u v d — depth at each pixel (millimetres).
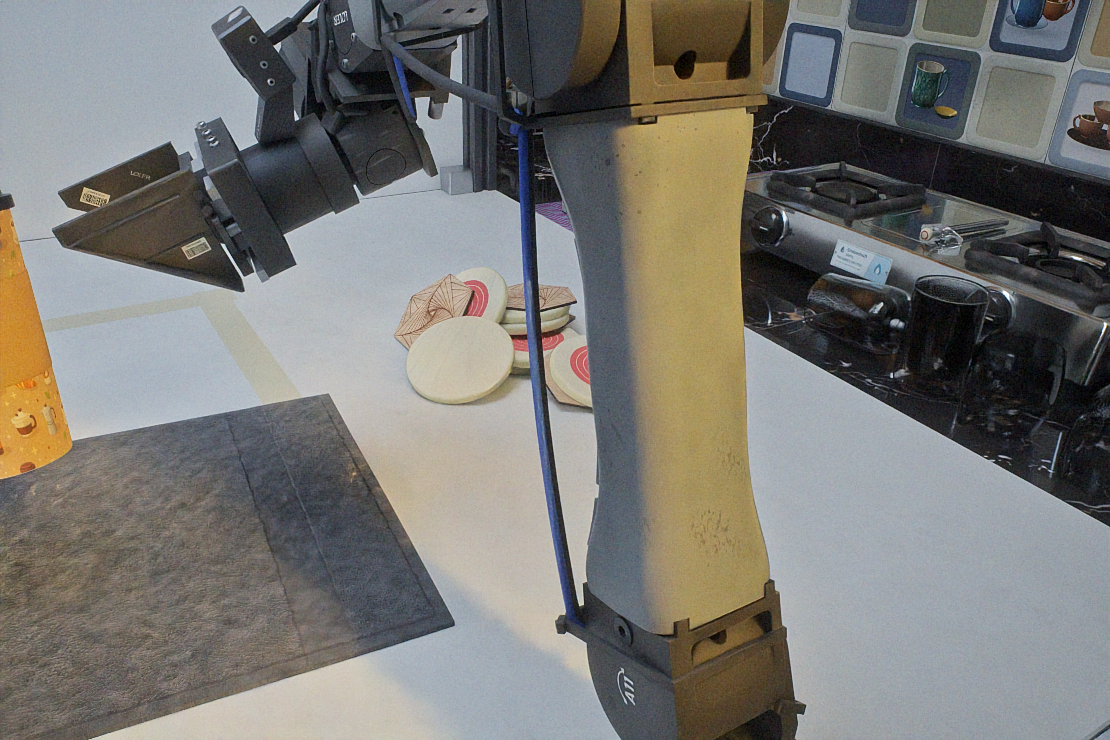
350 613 547
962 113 1533
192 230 511
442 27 446
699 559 331
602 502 349
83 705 478
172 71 1122
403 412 774
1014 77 1443
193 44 1122
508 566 598
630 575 337
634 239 298
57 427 525
